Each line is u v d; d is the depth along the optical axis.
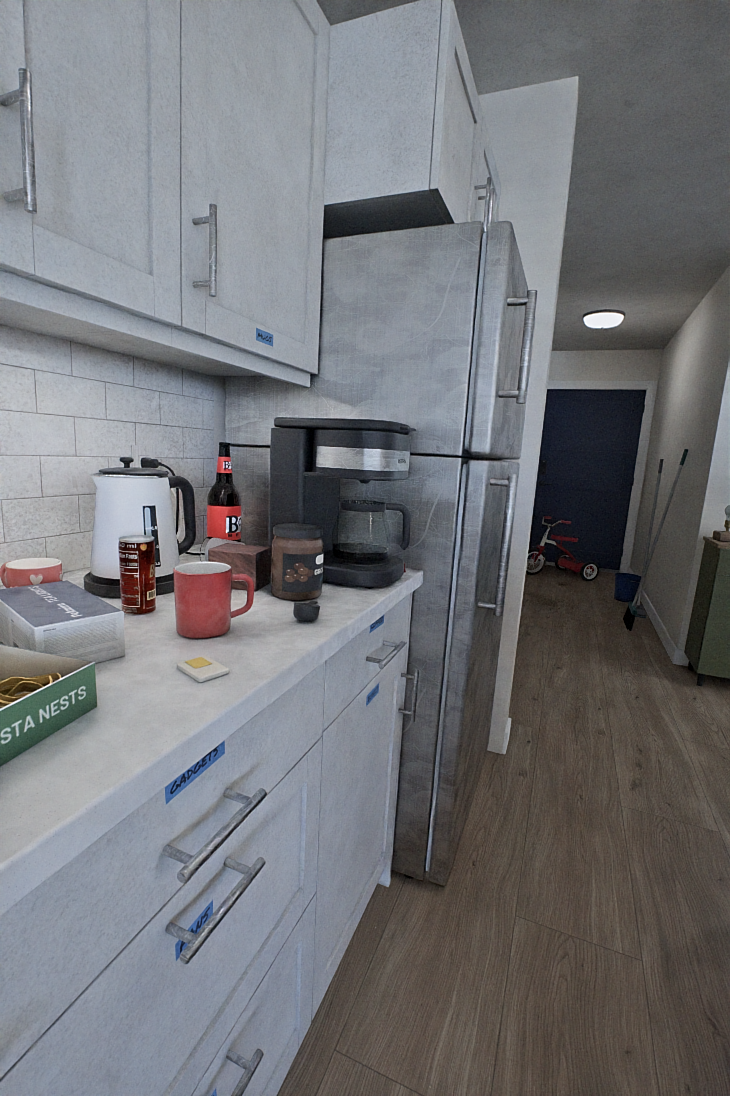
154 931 0.492
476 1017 1.064
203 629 0.701
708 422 3.050
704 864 1.516
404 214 1.198
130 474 0.860
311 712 0.774
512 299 1.089
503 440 1.306
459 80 1.150
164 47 0.705
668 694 2.680
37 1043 0.378
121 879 0.442
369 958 1.183
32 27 0.548
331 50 1.108
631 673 2.934
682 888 1.424
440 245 1.093
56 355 0.945
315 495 1.075
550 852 1.541
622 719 2.388
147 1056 0.515
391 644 1.057
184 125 0.758
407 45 1.047
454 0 1.348
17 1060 0.366
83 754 0.432
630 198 2.314
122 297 0.698
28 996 0.366
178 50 0.728
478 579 1.190
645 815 1.726
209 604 0.697
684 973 1.176
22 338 0.882
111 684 0.560
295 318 1.132
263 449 1.346
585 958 1.206
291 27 0.982
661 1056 1.001
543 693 2.622
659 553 4.061
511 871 1.461
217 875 0.585
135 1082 0.501
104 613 0.611
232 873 0.630
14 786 0.386
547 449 5.765
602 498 5.631
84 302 0.668
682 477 3.577
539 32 1.435
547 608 4.177
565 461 5.719
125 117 0.672
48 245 0.593
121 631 0.626
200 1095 0.606
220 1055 0.640
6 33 0.518
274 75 0.953
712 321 3.245
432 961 1.183
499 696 2.022
